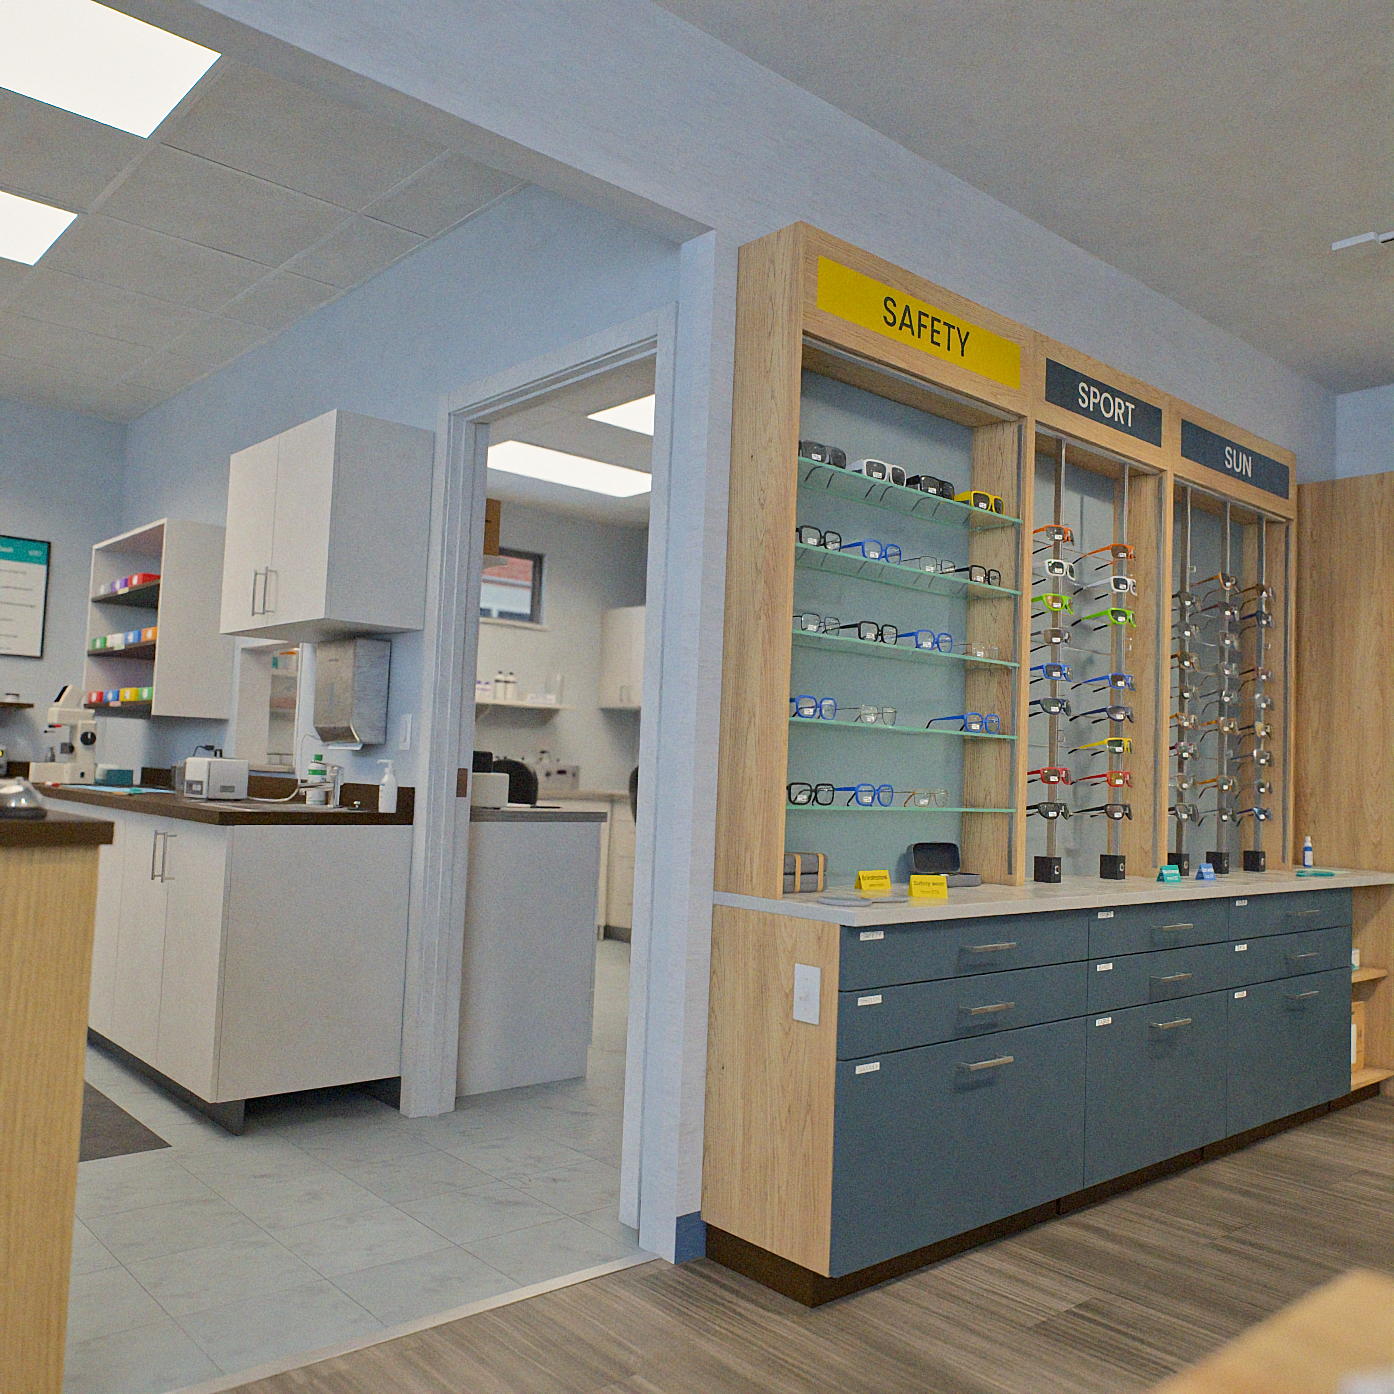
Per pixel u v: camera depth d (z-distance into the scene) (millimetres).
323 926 3581
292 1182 3052
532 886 4095
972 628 3331
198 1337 2226
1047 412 3308
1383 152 3176
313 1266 2556
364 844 3671
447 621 3748
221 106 3182
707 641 2746
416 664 3839
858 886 2928
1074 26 2702
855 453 3055
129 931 3968
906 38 2771
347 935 3630
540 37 2478
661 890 2764
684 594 2778
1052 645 3386
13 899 1848
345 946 3625
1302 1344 681
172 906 3686
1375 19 2636
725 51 2819
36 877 1870
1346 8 2603
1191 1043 3358
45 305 4675
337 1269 2545
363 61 2219
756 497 2724
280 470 3928
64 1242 1885
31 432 6029
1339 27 2668
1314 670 4693
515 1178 3148
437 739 3717
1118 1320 2453
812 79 2949
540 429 6124
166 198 3726
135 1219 2771
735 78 2839
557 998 4153
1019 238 3593
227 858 3402
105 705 5264
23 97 3152
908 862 3107
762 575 2691
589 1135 3541
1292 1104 3771
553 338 3386
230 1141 3354
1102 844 3783
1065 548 3518
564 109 2514
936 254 3328
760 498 2714
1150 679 3733
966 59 2842
